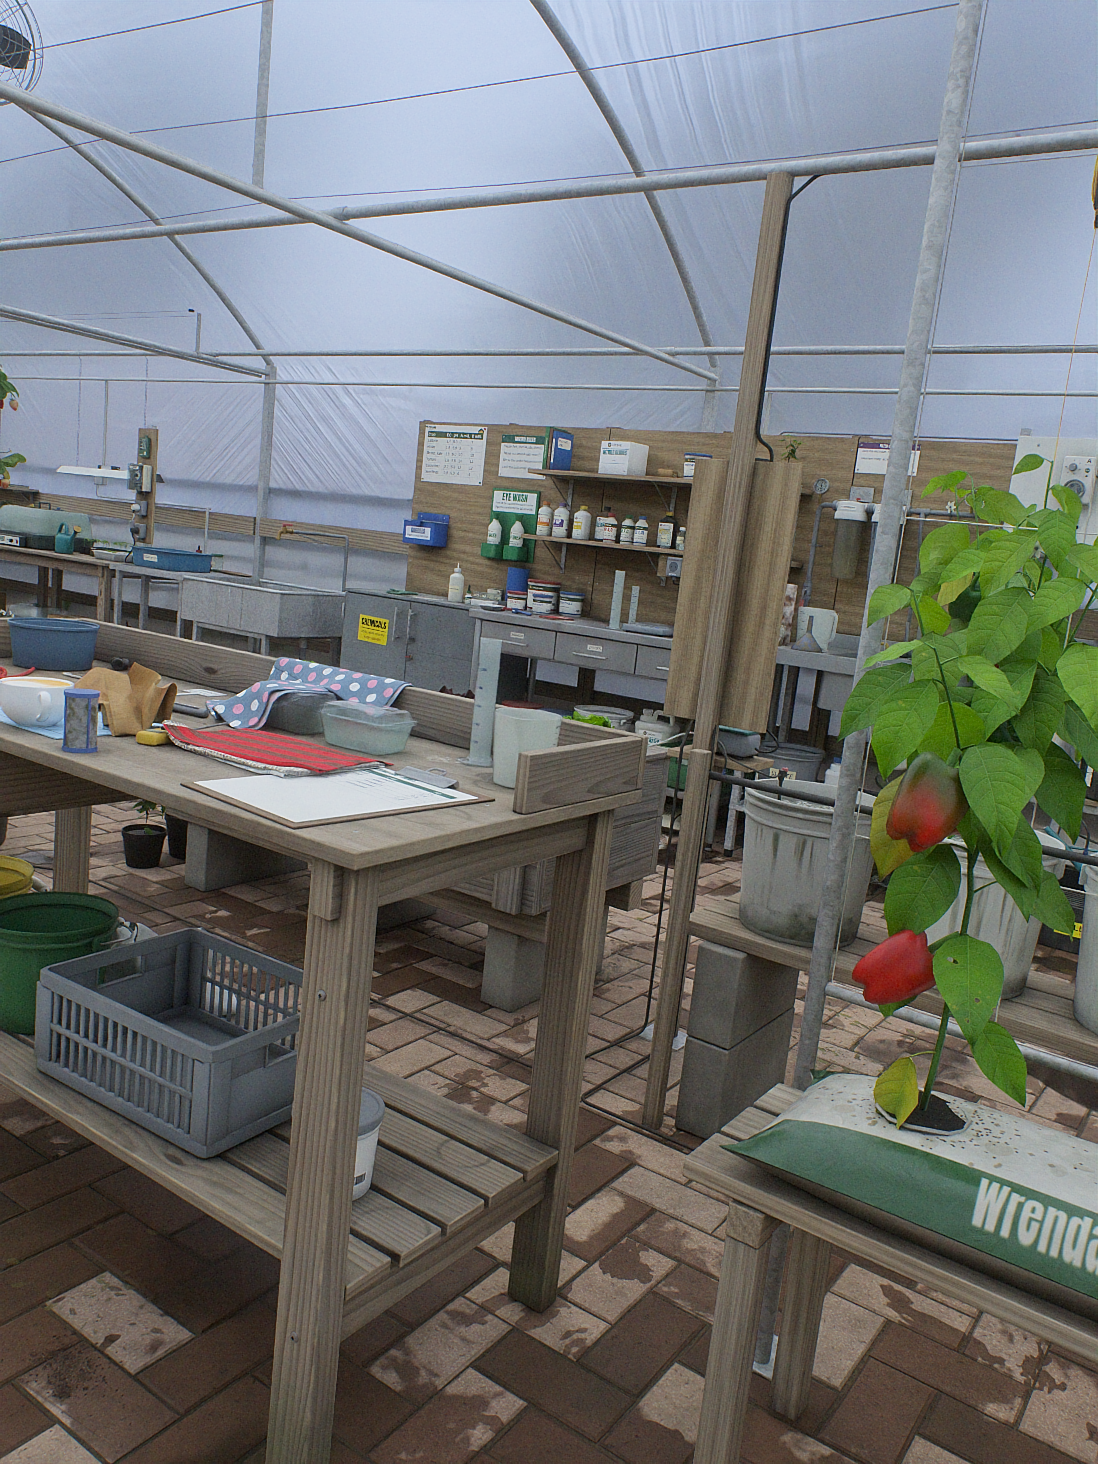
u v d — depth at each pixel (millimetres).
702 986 2360
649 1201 2138
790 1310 1614
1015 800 1143
